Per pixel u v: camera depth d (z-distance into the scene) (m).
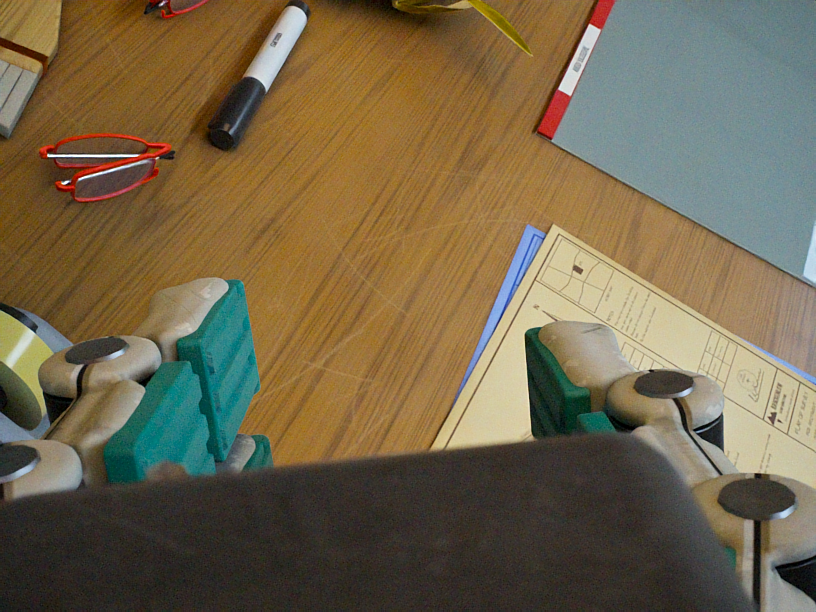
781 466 0.624
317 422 0.539
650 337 0.648
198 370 0.138
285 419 0.534
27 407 0.448
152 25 0.659
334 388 0.554
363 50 0.712
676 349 0.649
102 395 0.124
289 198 0.617
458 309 0.612
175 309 0.146
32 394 0.438
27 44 0.601
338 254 0.606
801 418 0.652
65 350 0.135
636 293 0.665
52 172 0.572
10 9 0.611
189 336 0.138
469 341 0.602
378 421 0.552
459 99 0.717
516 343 0.610
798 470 0.627
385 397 0.562
